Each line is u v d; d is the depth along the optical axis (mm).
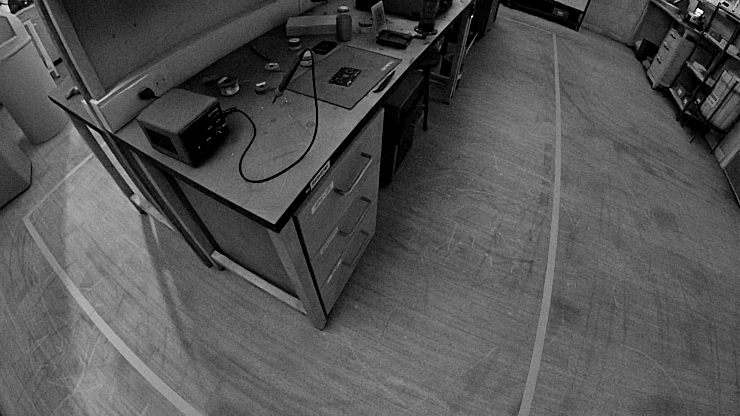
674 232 1493
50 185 1409
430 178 1630
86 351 892
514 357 1058
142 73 613
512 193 1602
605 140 2022
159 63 647
